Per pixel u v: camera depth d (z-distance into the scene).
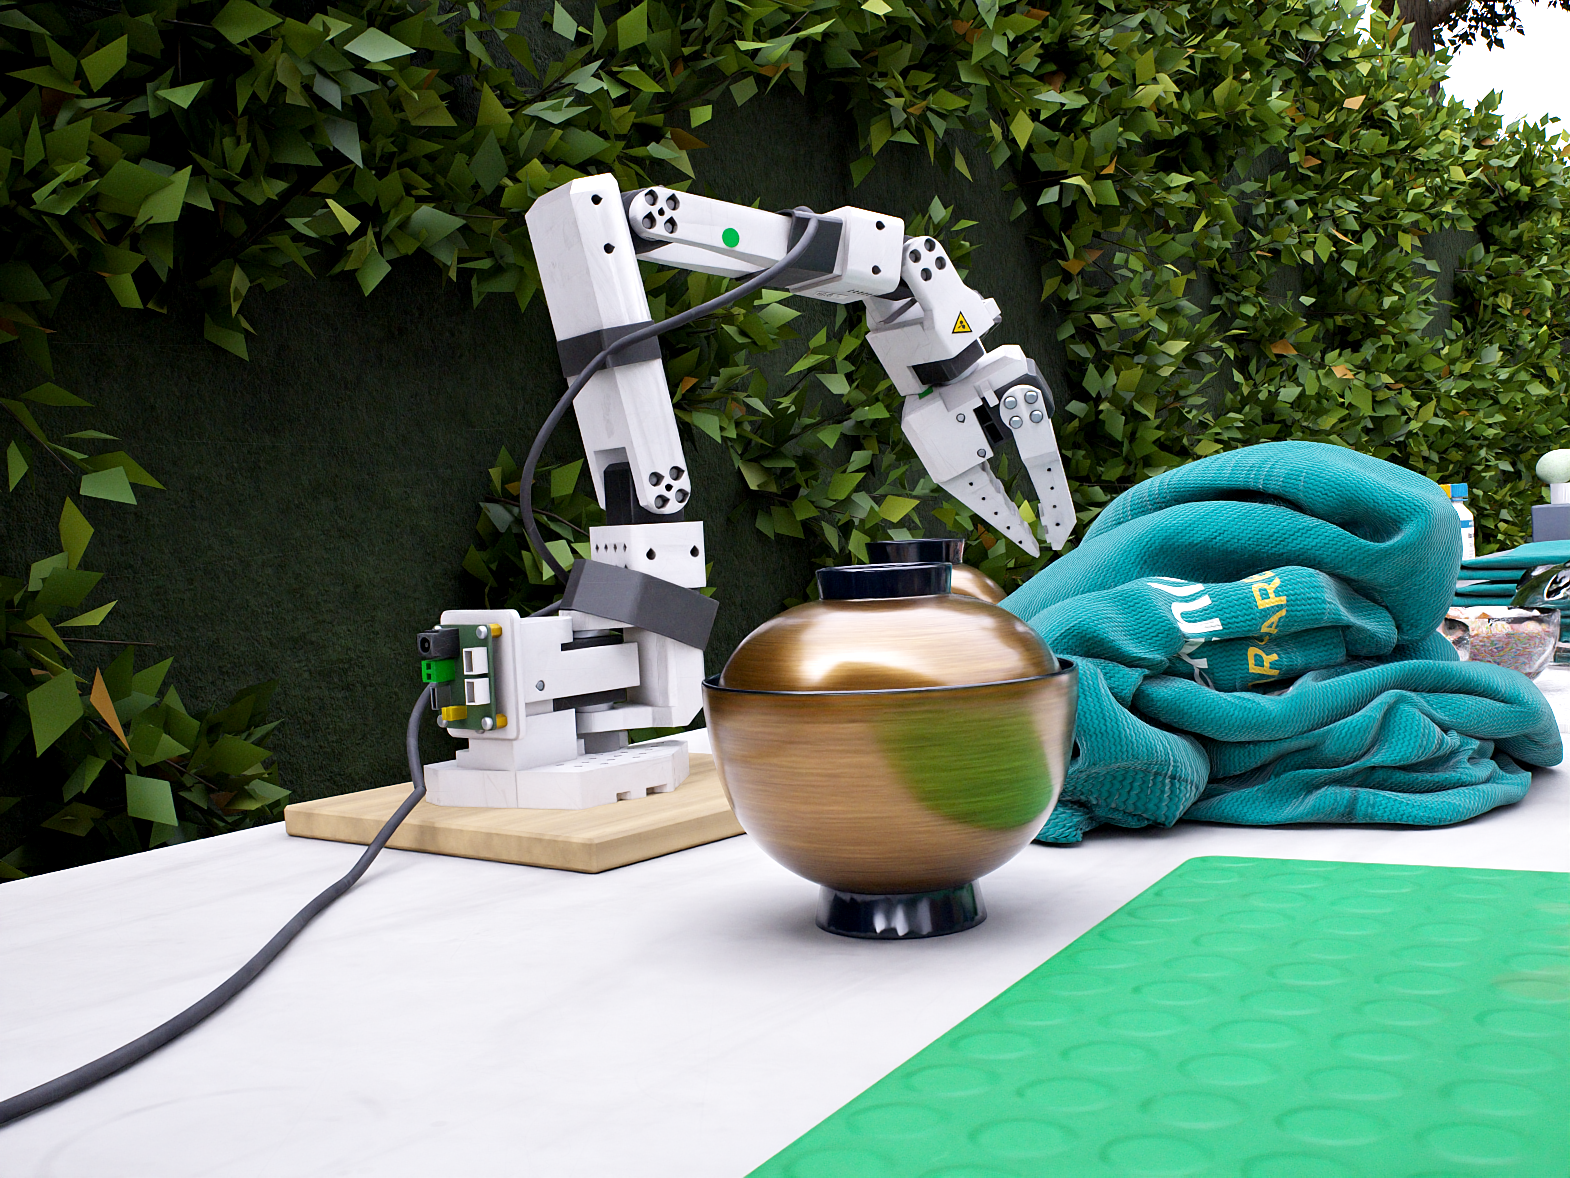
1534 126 4.077
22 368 0.992
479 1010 0.457
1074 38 1.999
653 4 1.458
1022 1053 0.385
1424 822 0.627
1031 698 0.488
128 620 1.047
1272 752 0.653
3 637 0.872
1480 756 0.676
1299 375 2.733
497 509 1.296
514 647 0.691
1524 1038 0.377
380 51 1.024
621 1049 0.417
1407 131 3.171
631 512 0.746
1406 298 2.966
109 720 0.858
